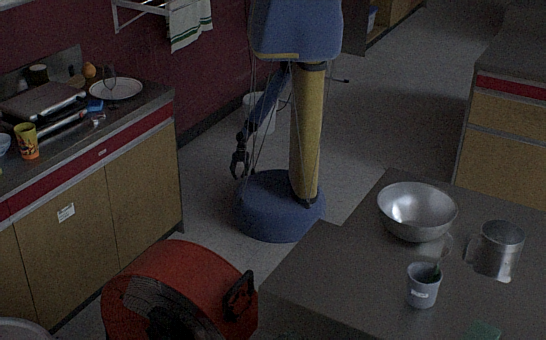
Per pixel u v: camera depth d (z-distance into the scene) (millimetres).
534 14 3691
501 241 1922
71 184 2630
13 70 2940
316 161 3325
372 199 2237
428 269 1588
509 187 3619
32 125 2440
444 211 2078
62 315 2823
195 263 2192
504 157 3548
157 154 3105
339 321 1529
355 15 5700
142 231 3183
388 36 6346
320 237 1809
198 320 2164
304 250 1758
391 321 1529
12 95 2675
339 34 2929
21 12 2903
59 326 2908
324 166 4183
